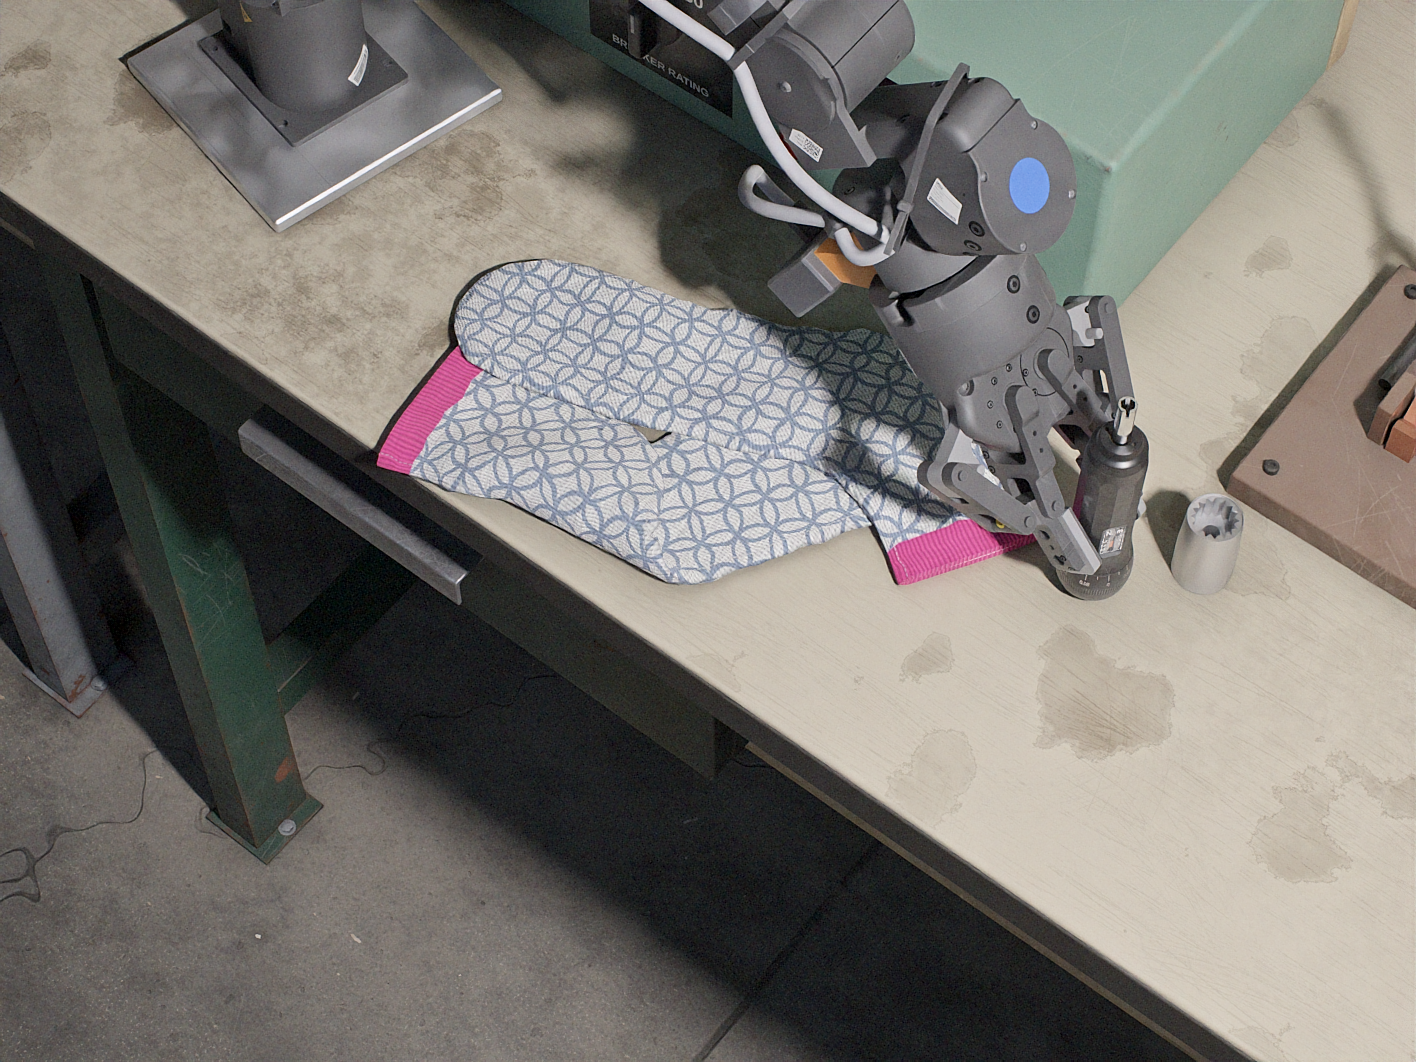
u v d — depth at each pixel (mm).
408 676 2370
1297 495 1372
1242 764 1311
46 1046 2187
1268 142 1519
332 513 1513
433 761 2325
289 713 2350
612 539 1355
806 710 1327
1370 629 1351
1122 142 1323
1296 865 1283
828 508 1379
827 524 1374
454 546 1480
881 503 1372
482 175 1505
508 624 1541
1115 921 1267
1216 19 1366
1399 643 1347
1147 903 1272
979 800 1301
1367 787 1304
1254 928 1265
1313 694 1332
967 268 1231
